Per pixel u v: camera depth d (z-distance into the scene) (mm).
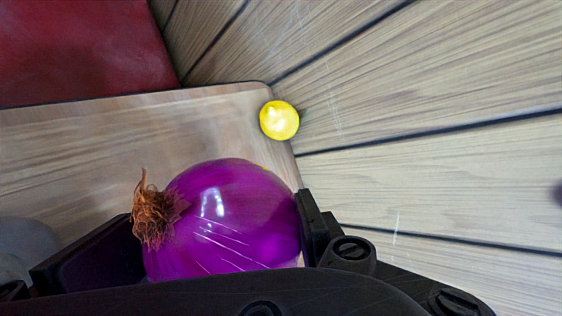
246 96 337
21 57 382
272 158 360
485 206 229
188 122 272
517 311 241
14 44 378
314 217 68
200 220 76
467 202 239
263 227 80
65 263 65
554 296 215
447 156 238
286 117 301
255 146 339
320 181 380
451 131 228
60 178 191
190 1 466
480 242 244
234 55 426
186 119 271
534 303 228
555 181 189
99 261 77
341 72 288
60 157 192
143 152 236
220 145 298
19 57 380
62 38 419
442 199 256
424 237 286
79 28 439
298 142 385
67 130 197
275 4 323
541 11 165
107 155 215
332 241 59
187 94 275
